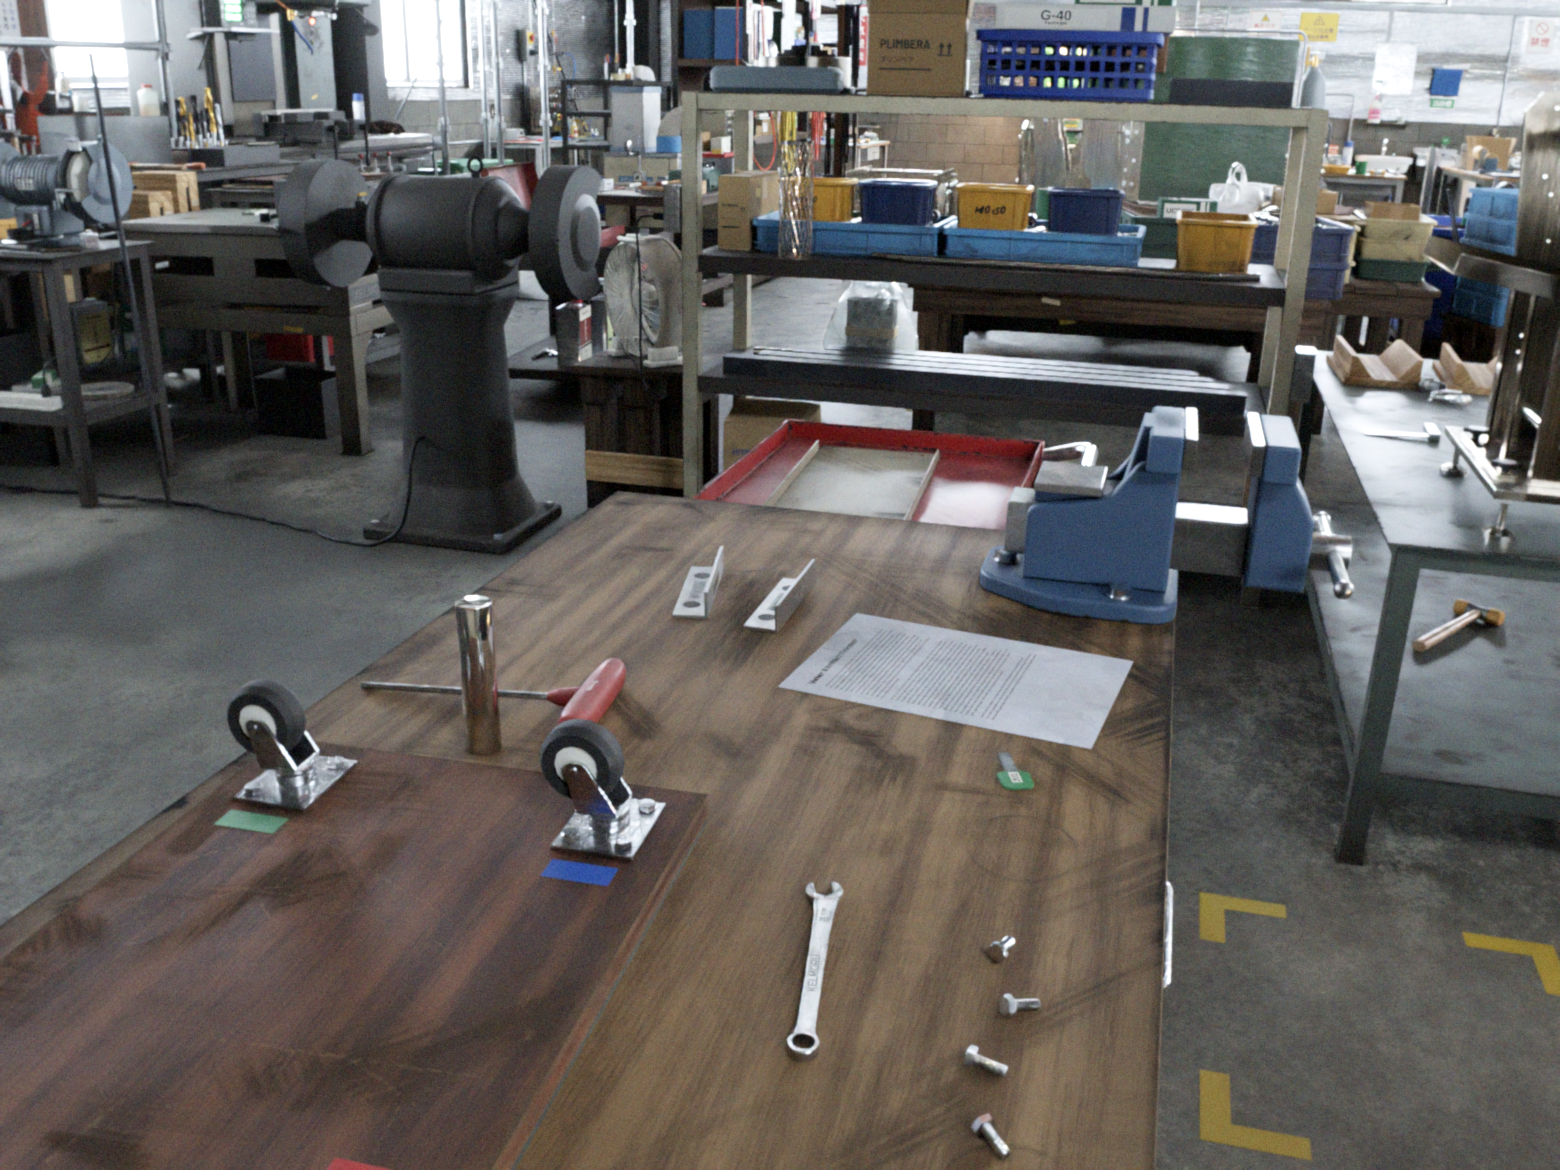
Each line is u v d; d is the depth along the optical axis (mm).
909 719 1026
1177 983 2083
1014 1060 665
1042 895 803
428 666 1103
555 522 4229
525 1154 599
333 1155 566
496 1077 615
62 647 3236
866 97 3459
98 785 2603
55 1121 579
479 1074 617
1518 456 2394
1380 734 2320
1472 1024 1988
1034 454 2069
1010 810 899
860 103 3468
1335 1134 1773
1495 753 2427
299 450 5007
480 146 12070
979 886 812
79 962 686
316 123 6997
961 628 1201
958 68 3406
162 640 3289
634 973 726
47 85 5987
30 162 4199
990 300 5074
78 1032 635
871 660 1129
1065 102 3329
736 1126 619
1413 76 12908
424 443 3963
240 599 3560
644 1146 606
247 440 5137
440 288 3760
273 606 3516
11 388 4548
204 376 5801
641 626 1193
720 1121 622
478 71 11870
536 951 707
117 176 4246
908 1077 652
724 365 3871
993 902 796
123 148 5772
